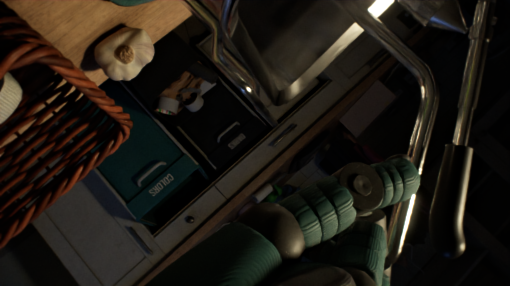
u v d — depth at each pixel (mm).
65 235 2028
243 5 214
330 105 2239
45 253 2588
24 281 2538
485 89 2952
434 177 2430
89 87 367
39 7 419
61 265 2569
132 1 473
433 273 2574
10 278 2542
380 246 140
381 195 141
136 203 1835
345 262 127
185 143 2485
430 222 212
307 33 312
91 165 476
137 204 1834
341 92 2262
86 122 488
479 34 217
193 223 2047
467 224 2355
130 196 1858
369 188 140
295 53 326
